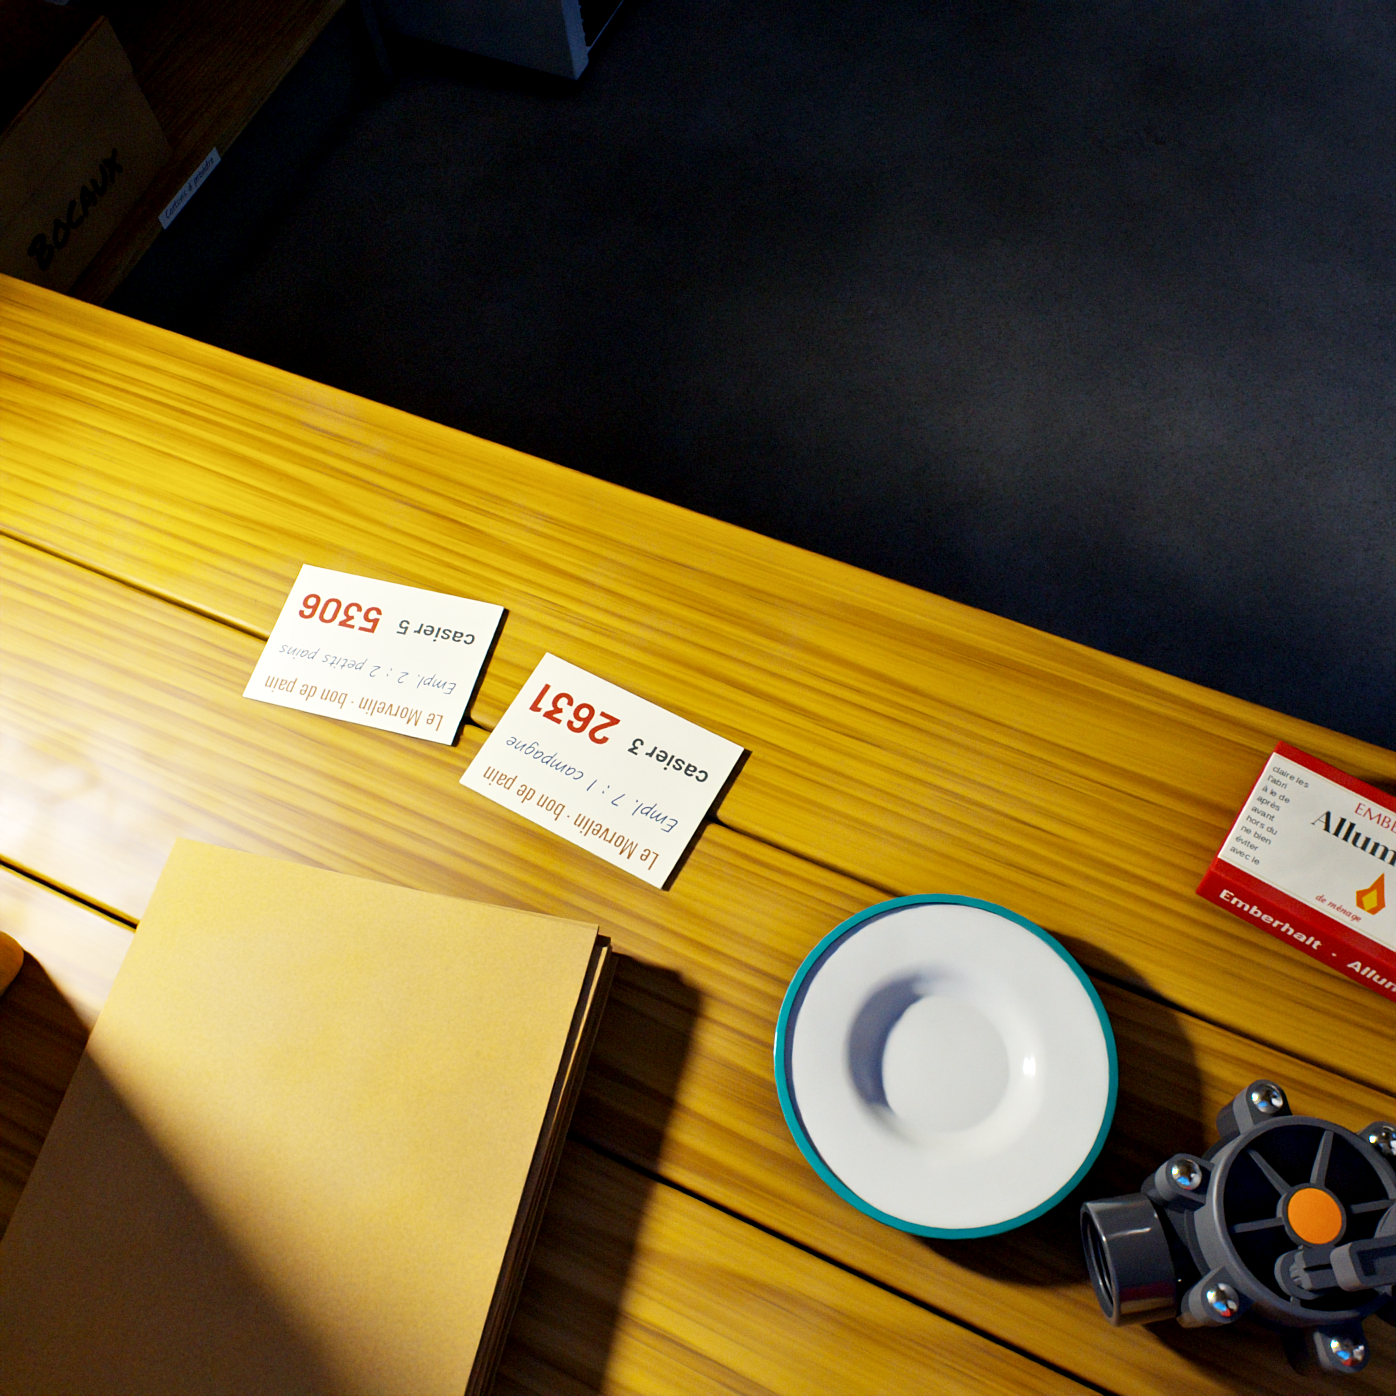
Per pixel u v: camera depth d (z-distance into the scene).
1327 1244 0.428
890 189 1.955
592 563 0.647
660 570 0.642
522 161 2.037
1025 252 1.884
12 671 0.645
